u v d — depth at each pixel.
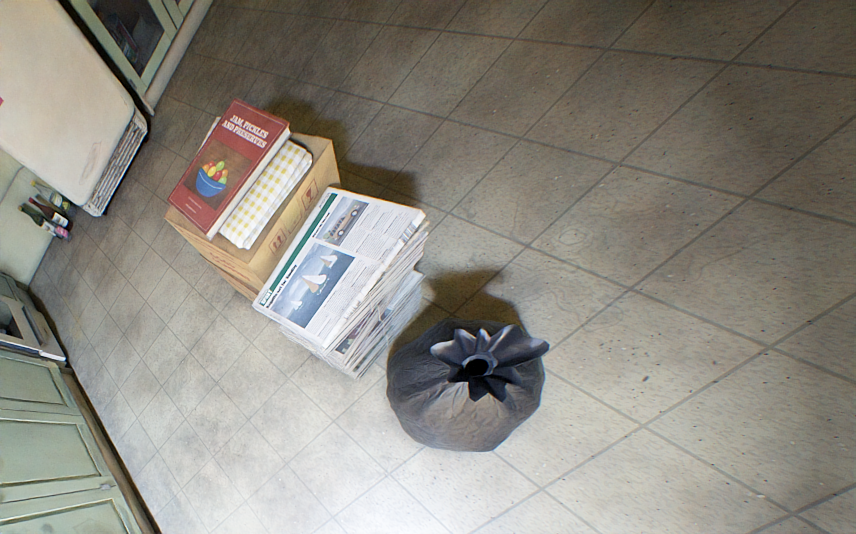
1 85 1.199
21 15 1.110
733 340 0.589
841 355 0.527
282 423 1.081
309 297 0.610
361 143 1.035
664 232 0.650
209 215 0.633
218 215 0.619
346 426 0.961
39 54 1.198
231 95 1.393
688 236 0.632
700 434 0.597
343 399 0.975
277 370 1.114
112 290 1.739
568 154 0.747
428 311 0.873
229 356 1.239
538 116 0.786
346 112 1.077
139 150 1.743
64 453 1.284
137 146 1.648
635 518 0.630
